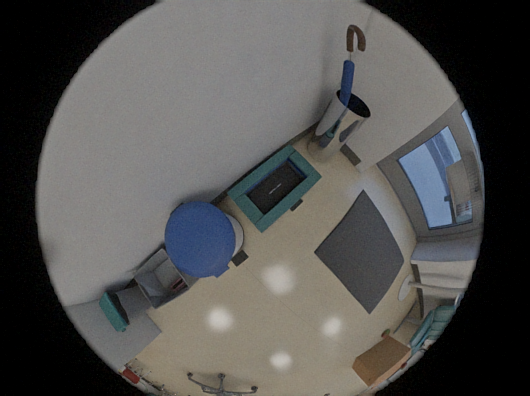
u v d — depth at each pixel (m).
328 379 0.427
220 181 0.627
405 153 0.596
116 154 0.160
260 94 0.328
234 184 0.768
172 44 0.080
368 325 0.622
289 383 0.459
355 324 0.640
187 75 0.156
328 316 0.675
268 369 0.543
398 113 0.356
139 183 0.266
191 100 0.212
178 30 0.060
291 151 0.731
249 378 0.496
